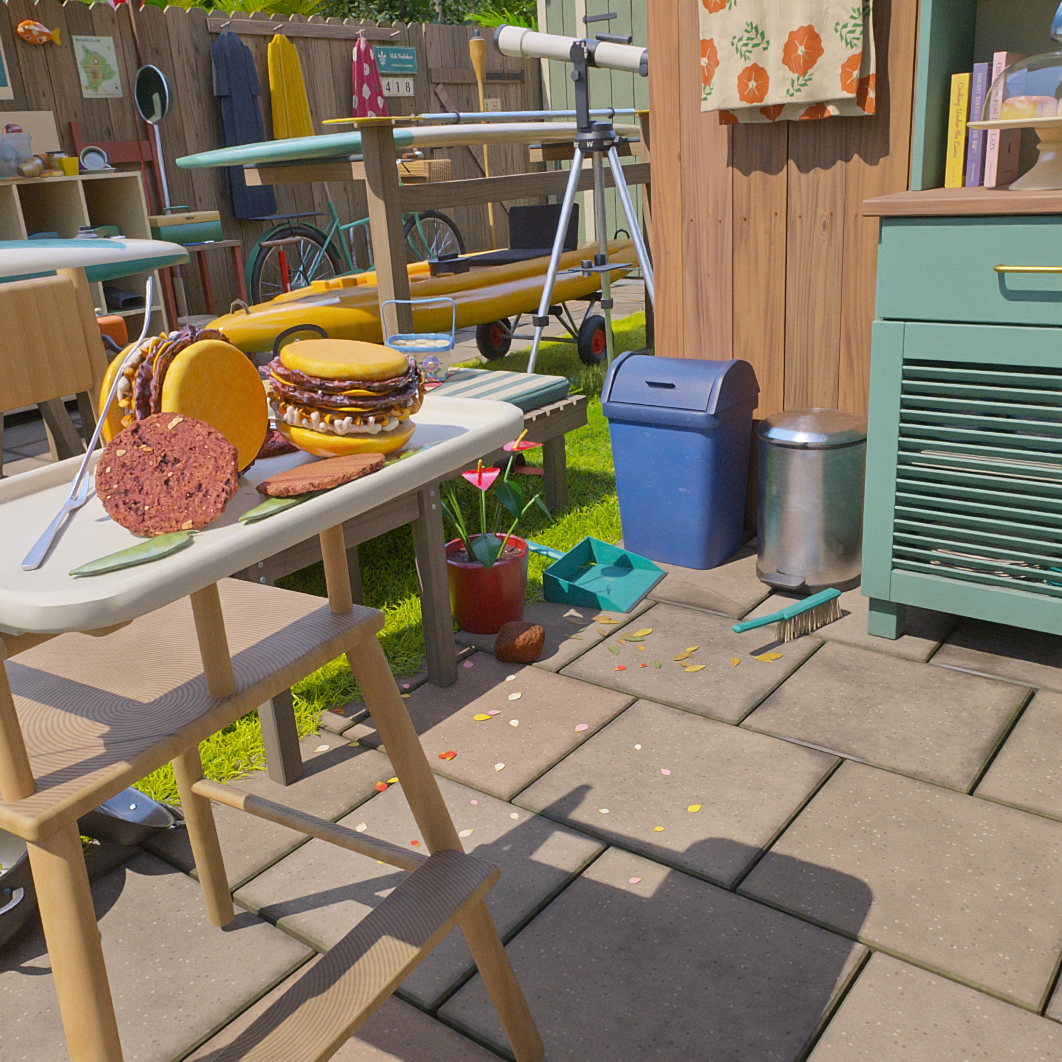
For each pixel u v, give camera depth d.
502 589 2.252
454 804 1.707
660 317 2.742
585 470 3.361
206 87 5.746
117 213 4.990
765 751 1.794
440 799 1.069
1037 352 1.788
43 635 0.709
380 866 1.569
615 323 6.067
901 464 2.156
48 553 0.657
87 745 0.798
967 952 1.332
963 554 2.167
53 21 5.052
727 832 1.592
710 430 2.414
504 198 4.086
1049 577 1.898
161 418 0.701
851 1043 1.212
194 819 1.332
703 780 1.725
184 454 0.692
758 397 2.549
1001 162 1.990
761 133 2.428
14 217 4.444
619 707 1.967
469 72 7.292
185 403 0.714
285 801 1.746
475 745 1.873
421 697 2.053
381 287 3.705
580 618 2.348
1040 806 1.603
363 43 6.448
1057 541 2.288
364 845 1.163
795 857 1.528
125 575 0.612
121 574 0.614
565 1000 1.300
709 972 1.328
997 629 2.167
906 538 2.036
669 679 2.055
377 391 0.786
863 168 2.312
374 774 1.806
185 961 1.408
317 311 3.737
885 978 1.301
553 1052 1.226
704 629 2.254
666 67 2.522
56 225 4.804
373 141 3.520
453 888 1.022
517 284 4.333
